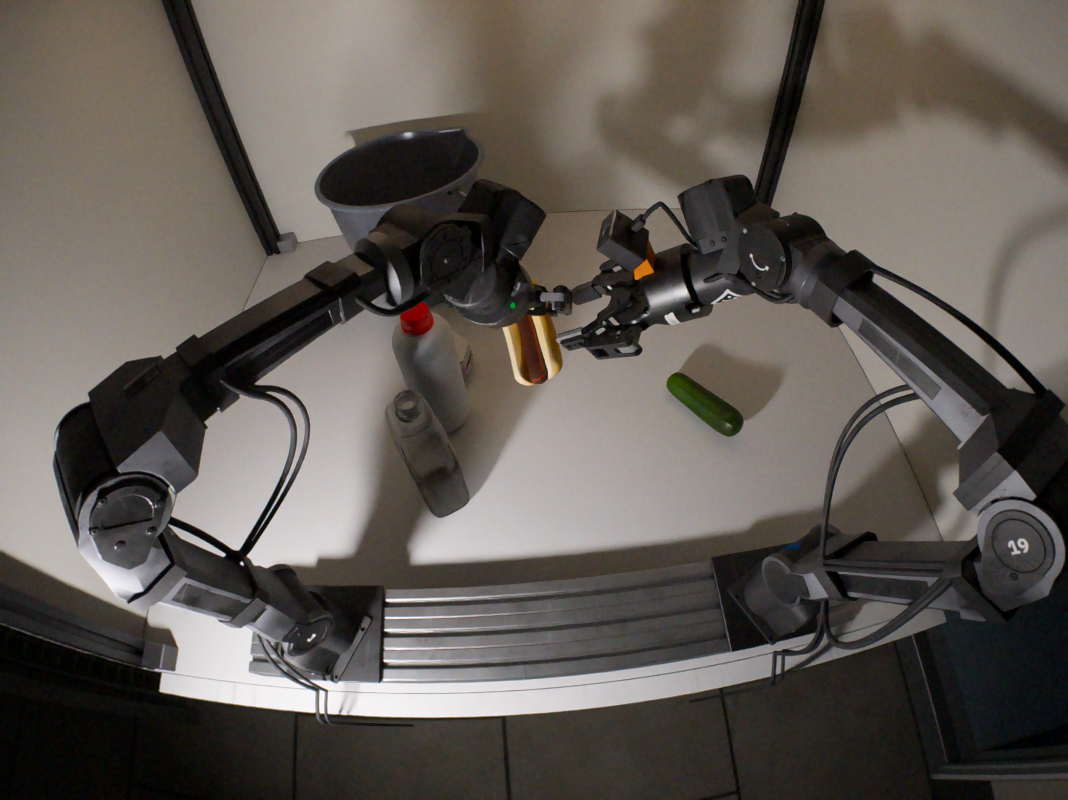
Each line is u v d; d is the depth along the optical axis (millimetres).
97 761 975
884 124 650
